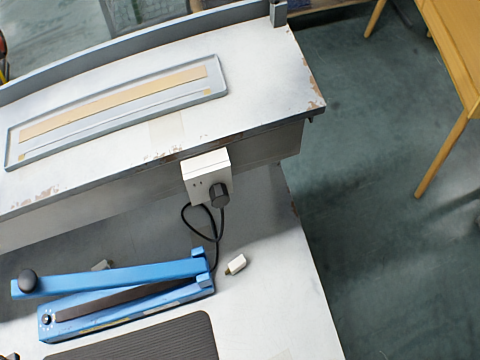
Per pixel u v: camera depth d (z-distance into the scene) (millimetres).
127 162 589
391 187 1954
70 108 644
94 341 892
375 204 1914
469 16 1452
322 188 1967
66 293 723
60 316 859
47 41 2633
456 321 1618
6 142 607
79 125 625
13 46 2656
